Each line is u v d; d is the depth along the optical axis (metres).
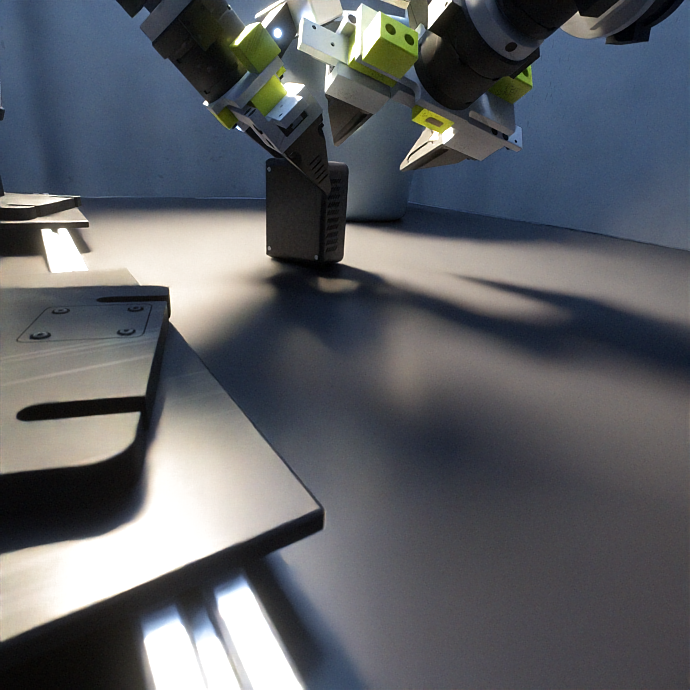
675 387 0.219
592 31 0.279
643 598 0.108
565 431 0.176
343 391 0.195
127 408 0.111
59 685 0.083
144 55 0.797
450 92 0.301
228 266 0.392
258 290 0.329
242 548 0.083
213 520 0.088
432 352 0.241
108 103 0.794
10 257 0.375
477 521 0.128
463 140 0.360
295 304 0.304
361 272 0.402
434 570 0.112
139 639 0.072
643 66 0.689
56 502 0.087
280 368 0.212
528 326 0.292
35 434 0.093
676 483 0.150
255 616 0.076
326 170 0.349
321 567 0.111
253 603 0.079
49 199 0.459
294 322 0.271
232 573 0.084
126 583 0.074
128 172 0.853
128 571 0.076
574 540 0.124
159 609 0.076
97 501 0.089
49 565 0.076
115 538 0.082
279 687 0.066
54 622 0.067
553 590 0.108
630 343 0.274
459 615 0.101
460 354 0.241
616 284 0.422
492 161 0.934
